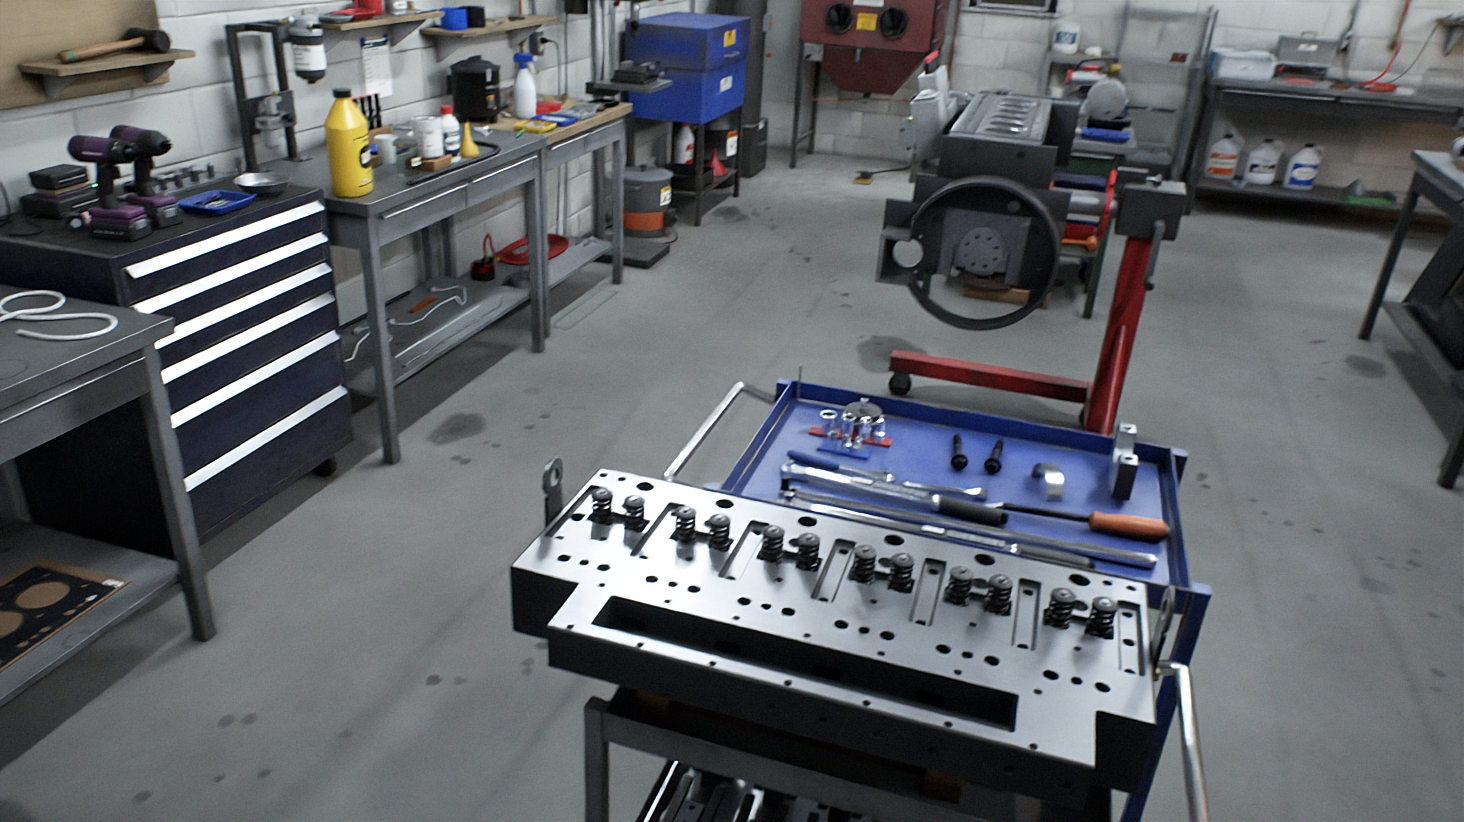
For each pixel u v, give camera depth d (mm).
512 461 3494
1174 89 7262
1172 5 7058
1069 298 5312
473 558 2973
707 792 1587
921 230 3068
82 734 2292
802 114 8157
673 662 1158
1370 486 3638
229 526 3058
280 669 2514
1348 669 2717
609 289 5088
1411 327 4575
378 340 3236
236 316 2729
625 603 1258
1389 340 4986
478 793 2198
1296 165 6912
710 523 1348
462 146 3585
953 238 3064
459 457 3501
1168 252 6164
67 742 2269
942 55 7652
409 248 4280
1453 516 3475
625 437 3691
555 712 2428
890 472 1814
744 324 4751
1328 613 2939
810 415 2003
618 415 3846
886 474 1761
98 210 2416
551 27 5095
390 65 3943
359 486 3299
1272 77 6791
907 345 4618
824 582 1319
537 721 2398
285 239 2854
